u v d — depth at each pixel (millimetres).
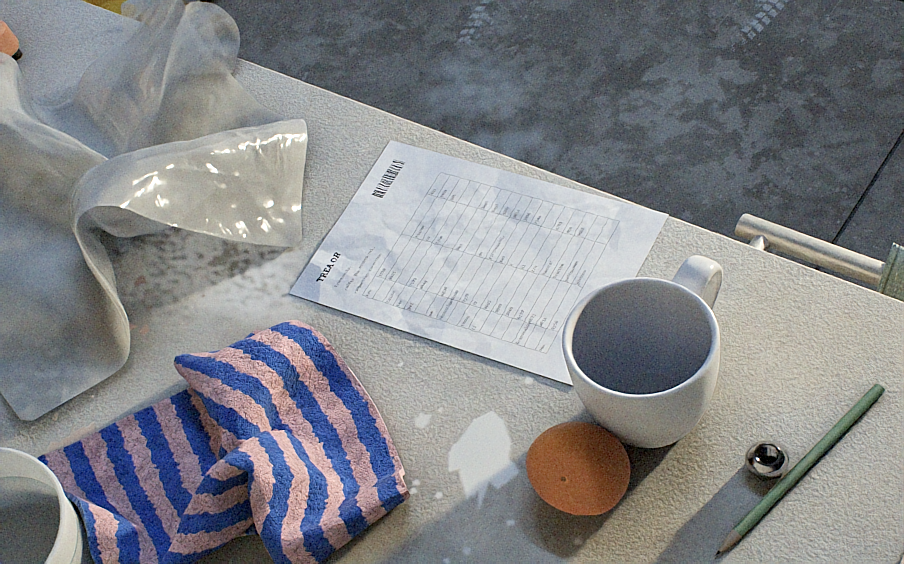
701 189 1934
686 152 1973
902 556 755
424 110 2105
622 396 725
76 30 1102
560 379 851
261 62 2222
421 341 886
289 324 878
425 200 946
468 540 806
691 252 886
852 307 843
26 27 1115
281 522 796
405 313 898
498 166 951
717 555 774
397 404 864
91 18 1107
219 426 841
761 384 826
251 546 829
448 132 2073
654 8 2133
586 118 2040
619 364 828
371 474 835
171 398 891
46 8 1123
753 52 2051
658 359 827
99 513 818
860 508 774
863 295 847
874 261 907
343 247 937
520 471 824
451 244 922
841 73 2000
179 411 884
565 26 2146
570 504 770
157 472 857
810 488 786
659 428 759
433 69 2147
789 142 1951
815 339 836
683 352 810
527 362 862
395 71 2159
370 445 844
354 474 837
